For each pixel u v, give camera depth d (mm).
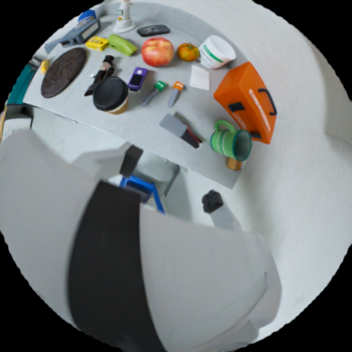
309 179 174
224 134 247
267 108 217
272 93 223
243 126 310
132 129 223
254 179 447
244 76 149
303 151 214
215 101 268
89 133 777
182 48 130
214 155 337
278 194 305
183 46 124
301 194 199
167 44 100
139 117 219
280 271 122
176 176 1232
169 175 1307
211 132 303
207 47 125
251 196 432
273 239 240
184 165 310
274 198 317
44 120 361
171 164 1265
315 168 150
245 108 215
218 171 369
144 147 251
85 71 96
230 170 394
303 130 207
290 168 275
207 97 255
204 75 210
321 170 118
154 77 186
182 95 231
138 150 61
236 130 217
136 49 110
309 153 183
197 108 259
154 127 241
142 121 225
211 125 294
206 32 98
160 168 1232
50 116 407
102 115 179
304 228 134
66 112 124
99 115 176
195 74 202
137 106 206
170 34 114
